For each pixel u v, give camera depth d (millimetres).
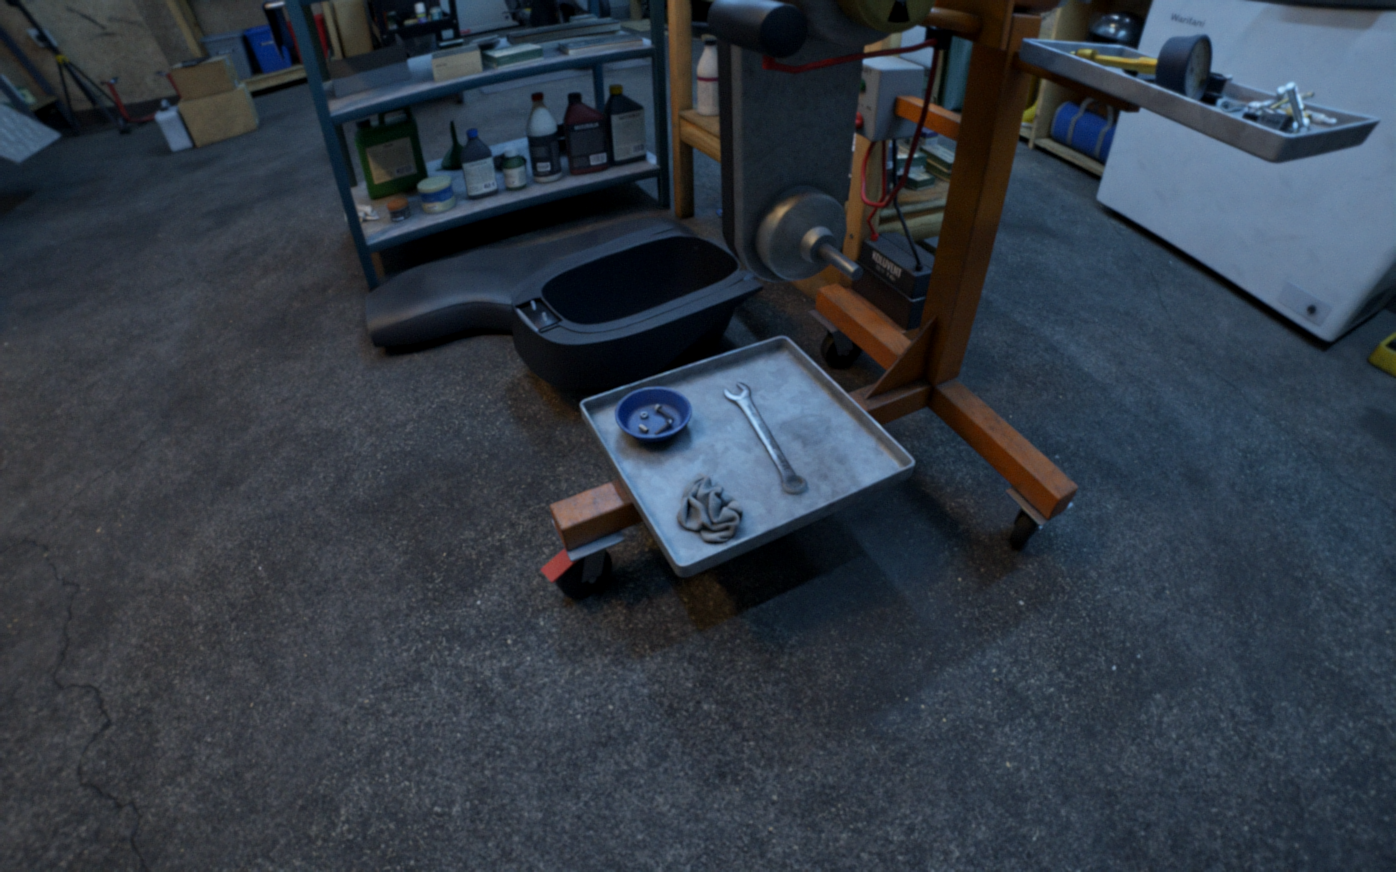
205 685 830
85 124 3554
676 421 972
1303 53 1290
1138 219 1915
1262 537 1043
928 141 1352
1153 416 1285
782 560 1034
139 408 1303
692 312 1181
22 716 774
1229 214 1611
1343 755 747
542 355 1164
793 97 687
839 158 774
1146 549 1035
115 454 1188
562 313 1332
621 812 756
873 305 1229
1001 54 682
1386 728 772
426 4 3660
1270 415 1299
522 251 1590
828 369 1371
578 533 874
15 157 2171
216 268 1806
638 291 1428
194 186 2446
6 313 1663
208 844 671
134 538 1024
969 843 717
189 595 944
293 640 902
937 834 729
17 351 1499
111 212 2294
